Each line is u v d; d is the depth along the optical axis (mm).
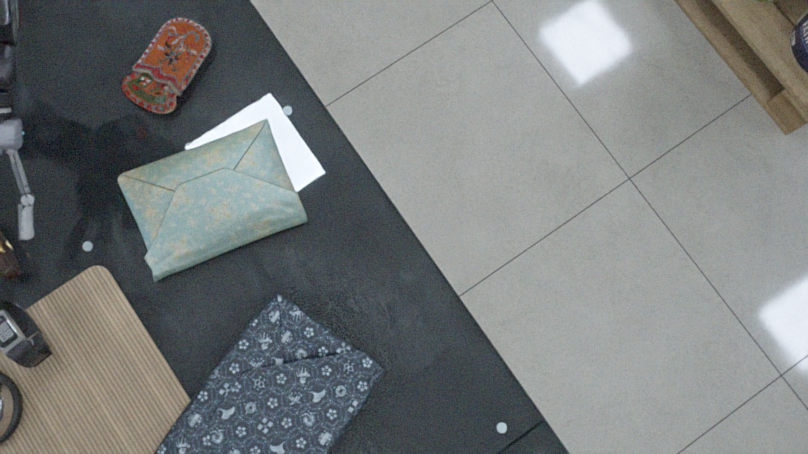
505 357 1828
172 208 822
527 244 1885
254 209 824
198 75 886
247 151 844
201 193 825
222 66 888
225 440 775
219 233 822
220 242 823
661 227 1897
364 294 836
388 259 844
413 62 1980
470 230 1891
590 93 1967
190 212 822
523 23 2006
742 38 1979
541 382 1817
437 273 841
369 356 796
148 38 895
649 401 1810
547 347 1834
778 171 1929
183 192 824
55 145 867
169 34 863
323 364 793
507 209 1903
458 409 812
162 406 796
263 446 776
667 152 1937
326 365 793
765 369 1828
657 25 2008
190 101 879
